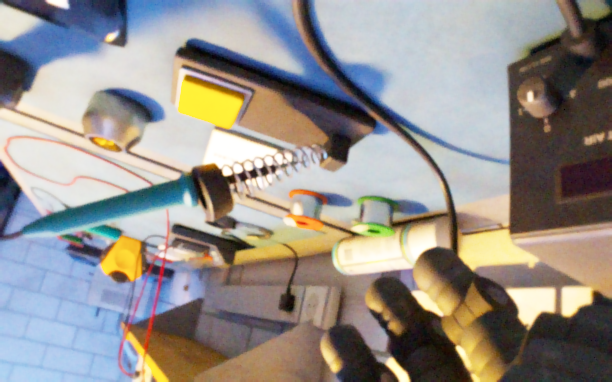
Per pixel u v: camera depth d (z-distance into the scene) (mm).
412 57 254
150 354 871
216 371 668
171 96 332
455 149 355
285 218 539
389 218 508
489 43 226
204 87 290
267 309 1005
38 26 287
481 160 364
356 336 119
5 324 2839
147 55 305
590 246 167
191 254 1326
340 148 336
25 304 2943
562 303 386
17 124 509
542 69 201
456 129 324
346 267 655
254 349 712
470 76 258
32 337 2919
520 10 197
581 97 176
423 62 256
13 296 2909
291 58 280
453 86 272
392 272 697
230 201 289
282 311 911
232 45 277
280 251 1007
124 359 3258
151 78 338
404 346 108
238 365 691
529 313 406
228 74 287
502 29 213
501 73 248
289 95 301
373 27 235
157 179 622
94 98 371
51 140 539
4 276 2903
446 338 106
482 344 82
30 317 2947
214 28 262
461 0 201
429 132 338
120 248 1321
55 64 339
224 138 415
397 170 423
